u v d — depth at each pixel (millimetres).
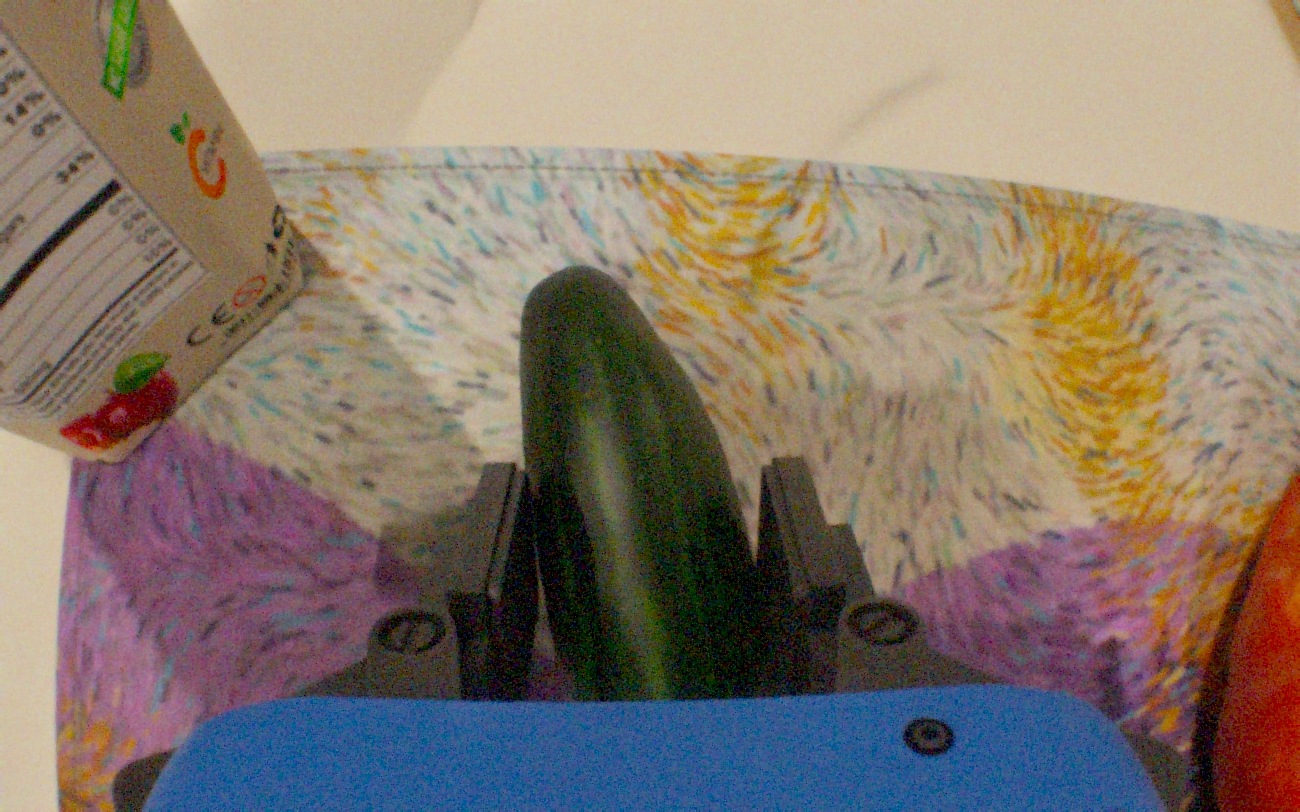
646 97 211
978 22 225
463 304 193
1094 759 70
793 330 194
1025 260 202
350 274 194
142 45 104
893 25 222
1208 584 182
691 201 202
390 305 192
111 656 168
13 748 161
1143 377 195
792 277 198
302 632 172
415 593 176
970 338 196
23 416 134
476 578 120
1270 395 196
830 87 215
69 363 131
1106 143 216
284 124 206
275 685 169
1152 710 173
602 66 214
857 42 220
